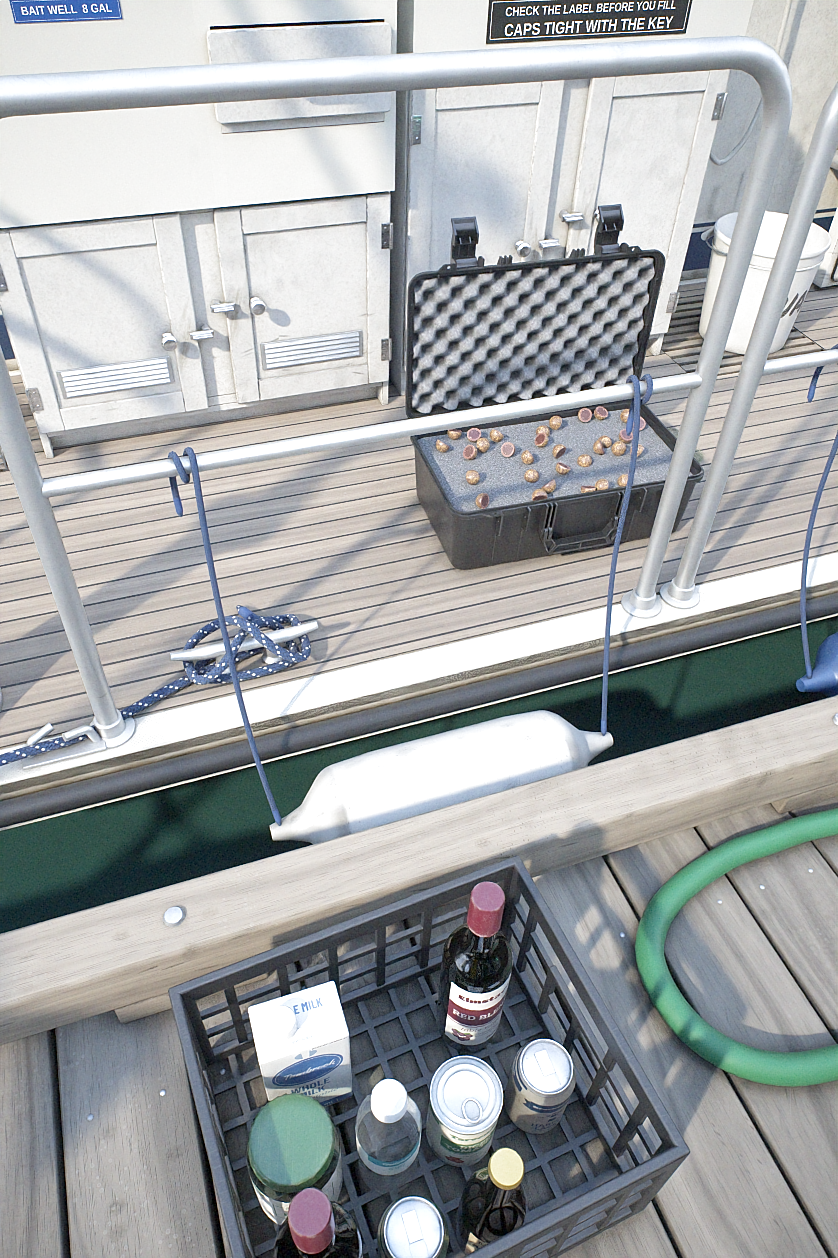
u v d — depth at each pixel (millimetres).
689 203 2003
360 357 1962
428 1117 947
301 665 1486
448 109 1700
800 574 1687
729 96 2289
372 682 1463
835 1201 954
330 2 1482
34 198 1530
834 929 1176
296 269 1782
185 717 1400
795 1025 1085
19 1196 936
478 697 1506
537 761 1437
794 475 1920
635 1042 1066
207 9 1432
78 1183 947
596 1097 975
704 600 1628
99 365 1778
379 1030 1068
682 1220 938
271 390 1937
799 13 2205
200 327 1808
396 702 1487
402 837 1107
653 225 2016
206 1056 1012
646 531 1725
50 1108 997
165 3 1408
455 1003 961
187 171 1581
